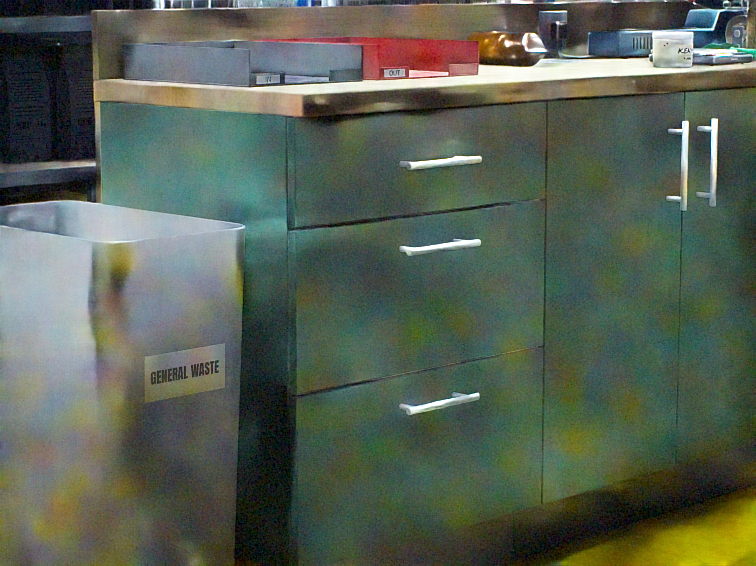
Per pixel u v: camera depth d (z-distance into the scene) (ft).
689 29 14.307
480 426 11.219
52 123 19.468
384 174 10.452
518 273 11.300
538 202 11.354
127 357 9.355
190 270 9.537
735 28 14.231
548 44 13.748
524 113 11.180
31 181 18.112
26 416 9.897
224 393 9.805
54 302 9.569
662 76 11.923
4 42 28.304
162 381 9.511
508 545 11.863
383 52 12.117
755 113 12.761
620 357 12.054
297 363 10.164
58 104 19.331
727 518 12.824
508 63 12.638
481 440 11.238
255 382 10.409
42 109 18.886
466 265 10.983
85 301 9.376
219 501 9.886
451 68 11.402
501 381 11.302
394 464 10.757
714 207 12.561
